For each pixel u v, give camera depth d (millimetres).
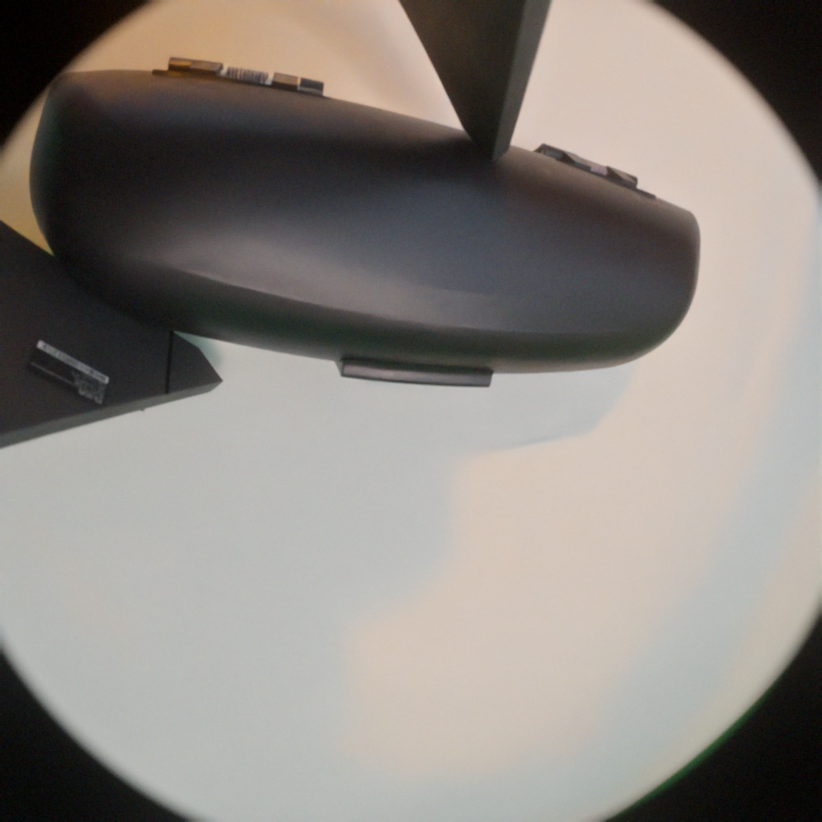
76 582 121
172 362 83
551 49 98
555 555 177
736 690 387
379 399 125
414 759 222
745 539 228
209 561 131
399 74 92
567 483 161
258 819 216
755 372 169
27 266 61
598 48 100
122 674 140
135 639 135
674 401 160
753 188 132
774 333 164
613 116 109
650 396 155
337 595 151
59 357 58
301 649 158
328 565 144
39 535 111
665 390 156
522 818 350
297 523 134
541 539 170
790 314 163
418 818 271
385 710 191
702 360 156
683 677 294
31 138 75
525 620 190
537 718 242
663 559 205
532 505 160
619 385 148
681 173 122
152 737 159
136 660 139
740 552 232
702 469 184
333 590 150
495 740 239
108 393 63
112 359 68
